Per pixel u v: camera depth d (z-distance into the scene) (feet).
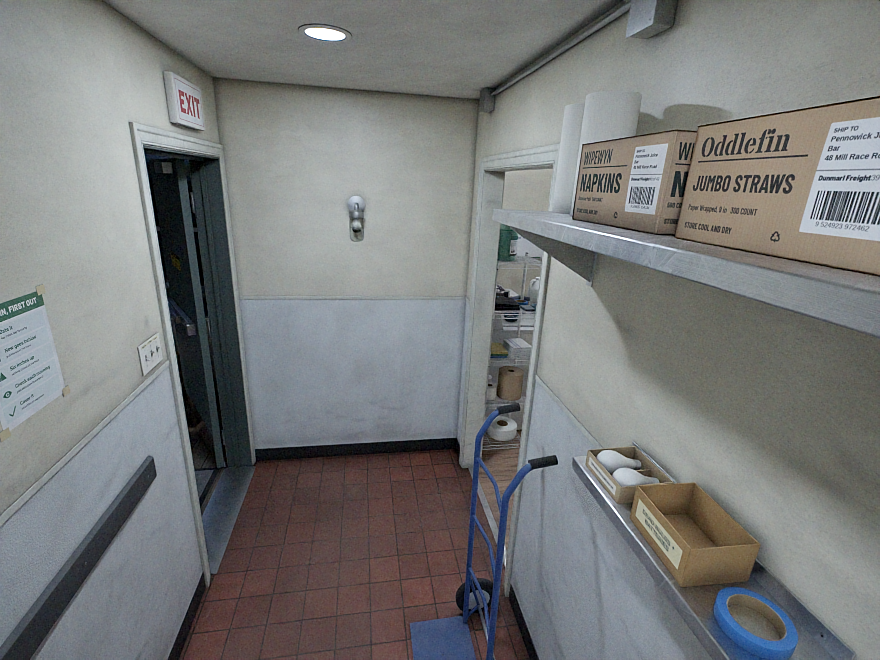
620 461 3.424
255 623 6.587
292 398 9.994
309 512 8.824
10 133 3.266
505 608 7.006
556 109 5.235
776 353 2.486
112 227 4.589
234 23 4.943
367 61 6.257
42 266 3.577
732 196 1.854
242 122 8.085
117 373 4.650
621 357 3.978
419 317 9.891
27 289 3.414
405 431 10.777
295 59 6.331
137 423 5.048
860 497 2.073
